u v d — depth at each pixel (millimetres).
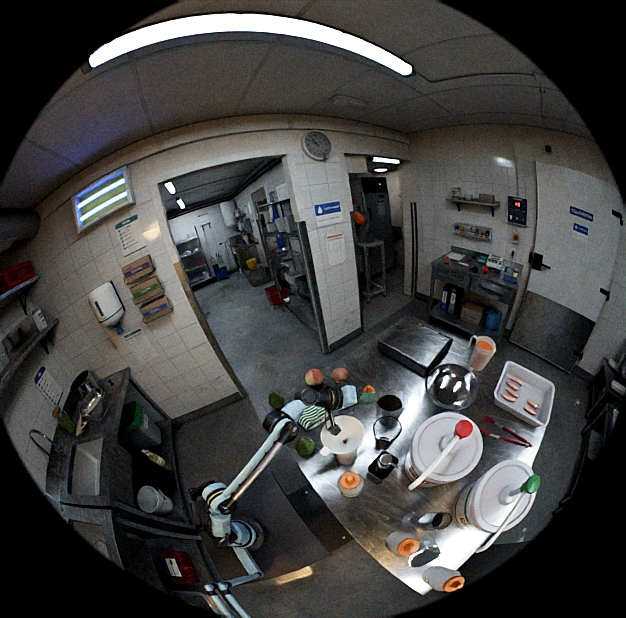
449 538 171
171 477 913
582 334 645
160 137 811
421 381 764
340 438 486
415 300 2918
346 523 336
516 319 1508
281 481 1095
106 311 855
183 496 891
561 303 902
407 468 423
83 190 580
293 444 636
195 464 1204
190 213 4897
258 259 5043
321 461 558
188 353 1472
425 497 342
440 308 2196
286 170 1430
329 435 472
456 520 209
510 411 441
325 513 820
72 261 732
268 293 3344
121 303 1053
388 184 3597
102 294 824
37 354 467
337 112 1246
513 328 1542
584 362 607
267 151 1244
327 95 920
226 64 406
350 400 454
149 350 1273
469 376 630
